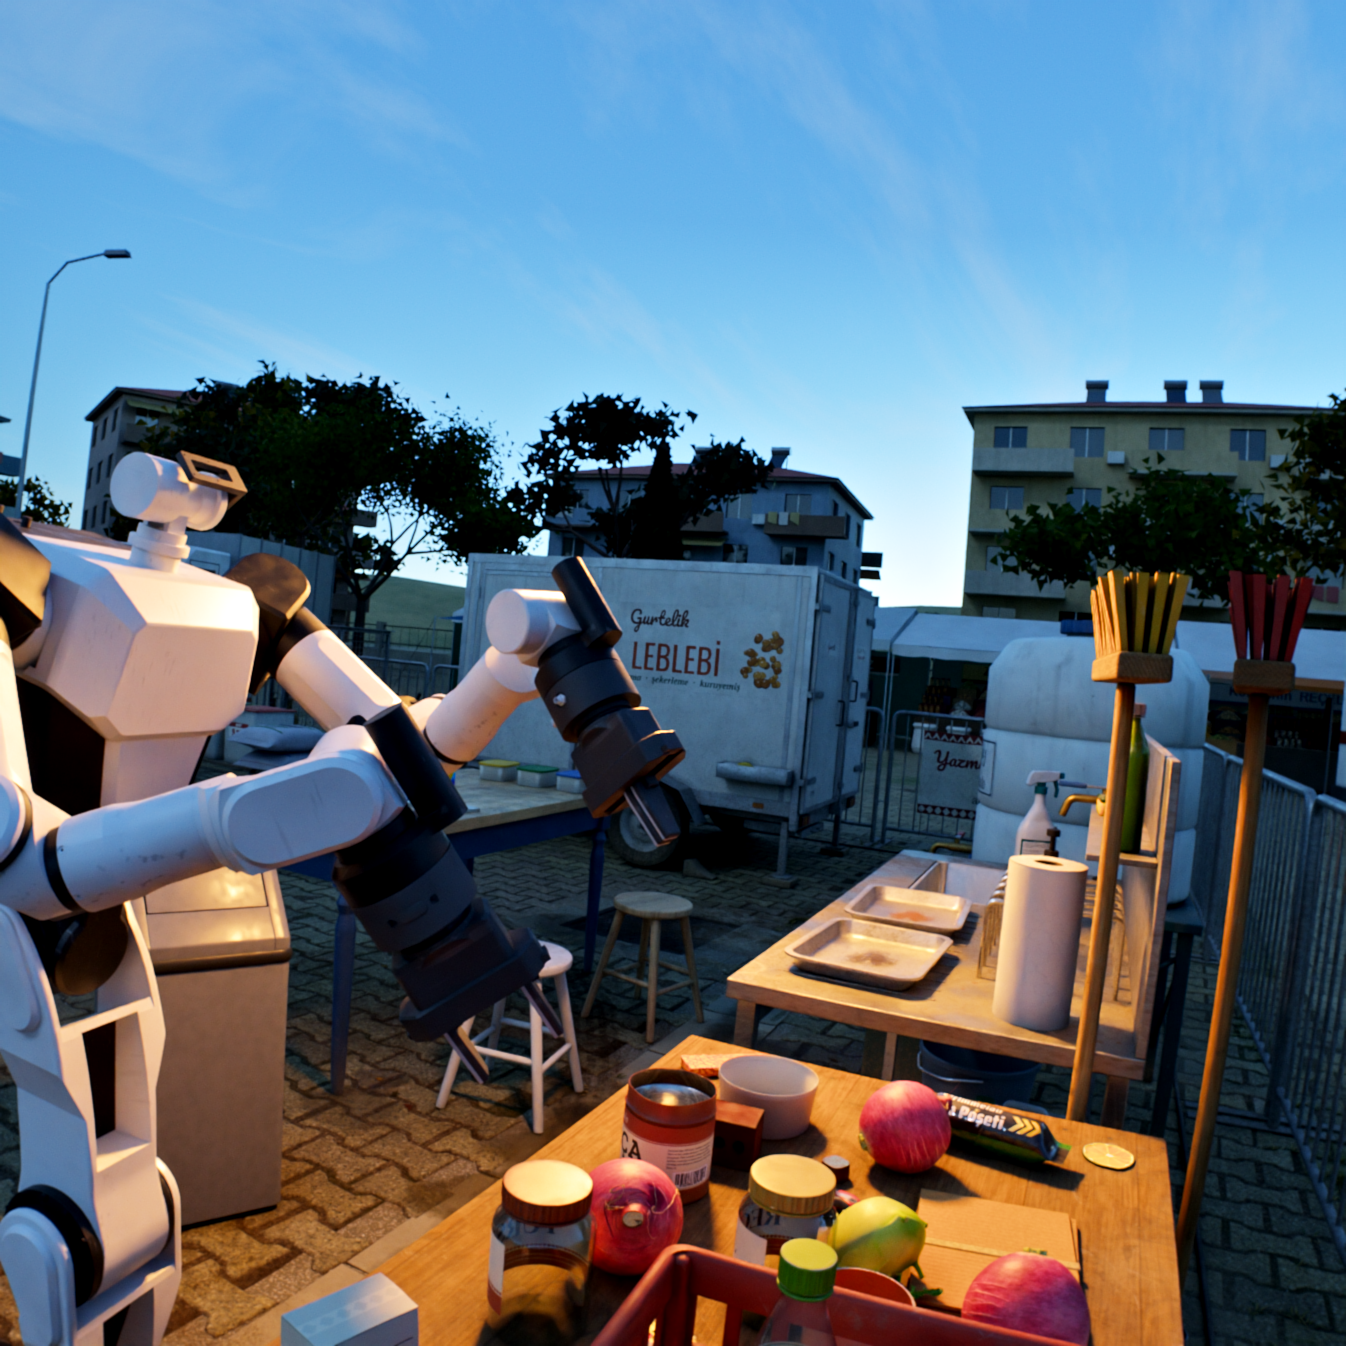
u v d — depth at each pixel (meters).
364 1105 2.657
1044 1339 0.535
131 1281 1.024
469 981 0.723
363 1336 0.531
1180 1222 1.127
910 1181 0.991
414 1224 2.103
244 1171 2.026
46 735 0.888
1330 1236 2.177
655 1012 3.651
